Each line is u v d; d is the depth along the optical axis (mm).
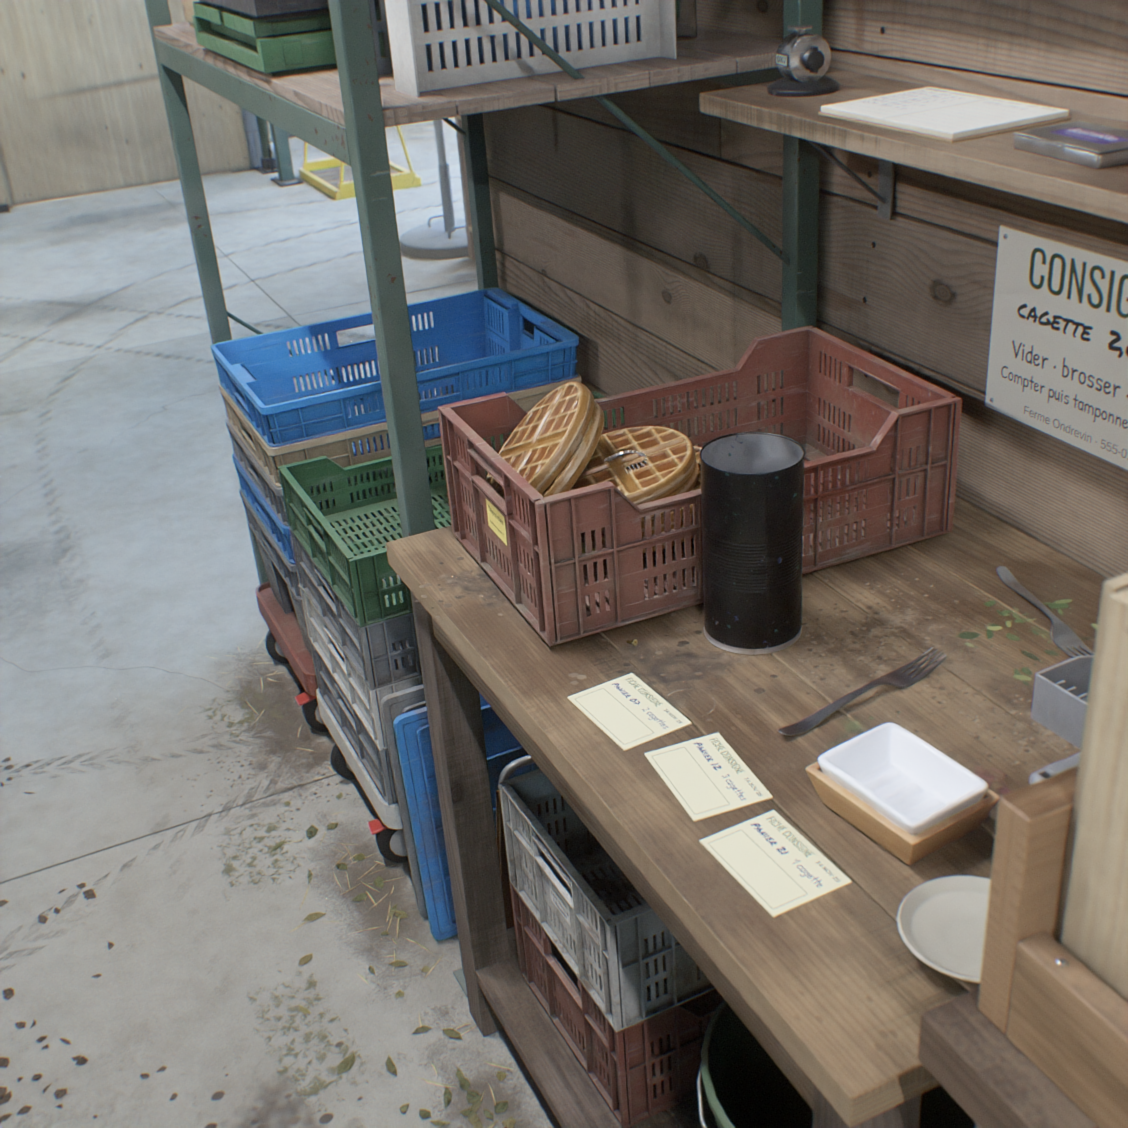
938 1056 819
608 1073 1674
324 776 2559
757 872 1091
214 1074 1949
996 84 1454
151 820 2477
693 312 2181
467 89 1562
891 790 1138
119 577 3332
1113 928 726
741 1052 1474
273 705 2782
